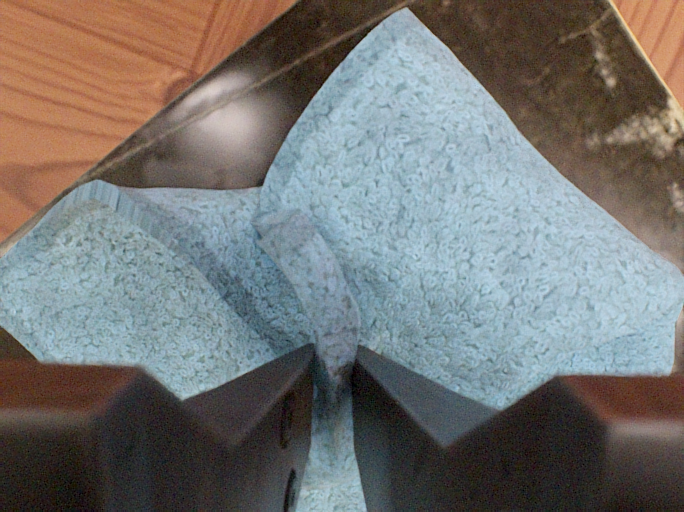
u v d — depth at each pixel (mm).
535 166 94
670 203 115
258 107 109
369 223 90
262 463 56
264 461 57
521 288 89
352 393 99
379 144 86
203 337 111
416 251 90
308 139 88
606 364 107
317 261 84
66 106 112
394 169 86
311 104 86
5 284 107
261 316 102
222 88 109
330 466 93
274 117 110
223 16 111
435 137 86
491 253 90
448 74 90
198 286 109
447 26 109
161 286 109
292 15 107
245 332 111
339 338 87
